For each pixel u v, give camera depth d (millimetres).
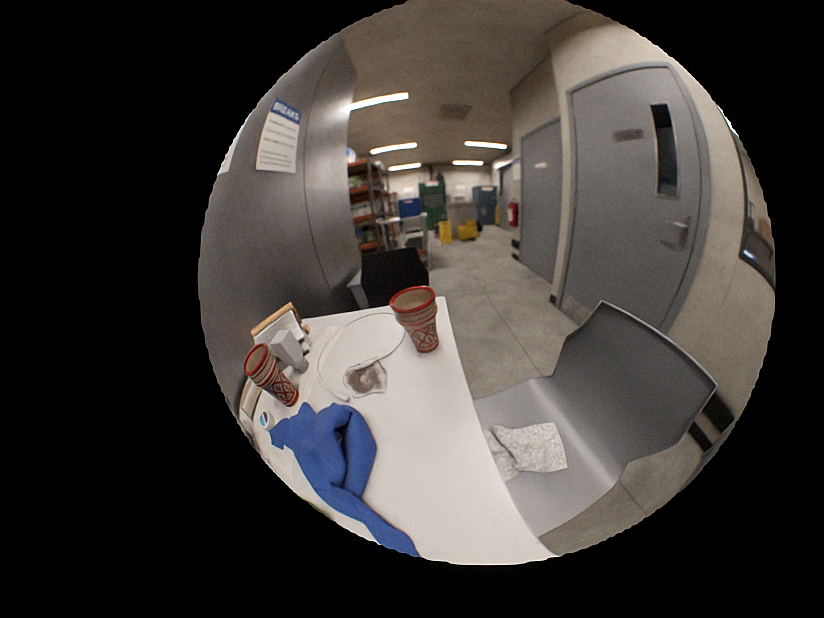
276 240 284
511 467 232
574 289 1323
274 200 235
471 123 2884
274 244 274
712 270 285
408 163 5527
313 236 540
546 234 1993
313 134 331
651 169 481
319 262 594
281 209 288
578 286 1272
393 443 124
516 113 1763
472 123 2887
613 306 289
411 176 6005
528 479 196
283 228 318
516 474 211
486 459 120
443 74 1109
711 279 293
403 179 5936
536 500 133
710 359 240
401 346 292
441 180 6045
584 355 361
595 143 747
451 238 4376
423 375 236
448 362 265
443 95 1656
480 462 116
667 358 171
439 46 538
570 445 264
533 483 183
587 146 817
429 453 122
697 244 350
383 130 2384
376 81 843
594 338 335
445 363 263
